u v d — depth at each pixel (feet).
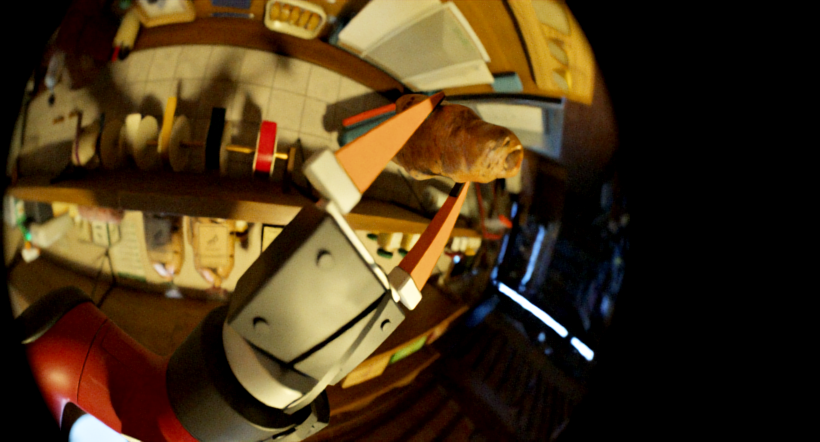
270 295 0.204
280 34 1.172
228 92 1.237
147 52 0.749
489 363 5.015
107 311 0.849
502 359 4.906
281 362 0.233
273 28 1.101
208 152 0.876
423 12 0.534
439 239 0.320
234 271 1.763
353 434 3.223
